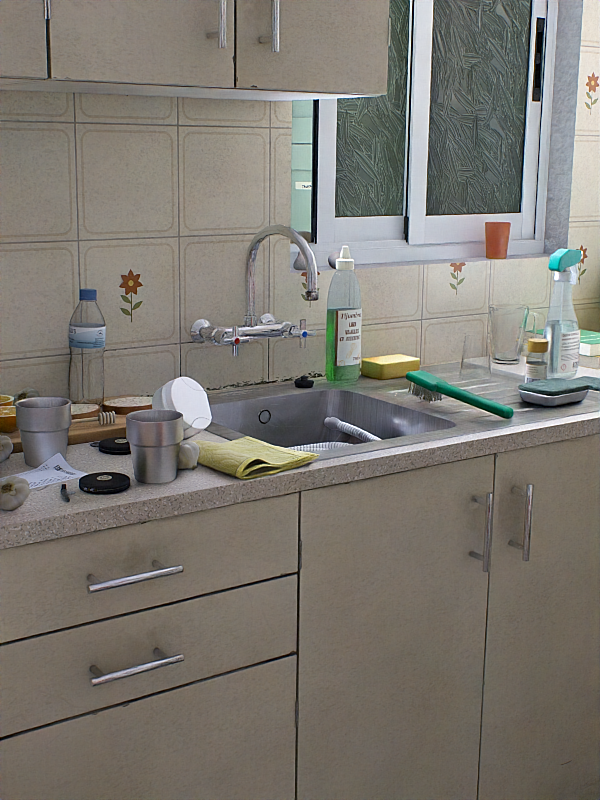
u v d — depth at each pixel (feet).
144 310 6.794
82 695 4.978
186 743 5.355
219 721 5.444
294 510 5.463
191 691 5.314
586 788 7.260
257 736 5.598
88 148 6.397
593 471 6.701
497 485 6.249
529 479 6.390
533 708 6.798
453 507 6.084
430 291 8.073
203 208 6.893
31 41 5.013
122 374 6.790
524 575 6.521
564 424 6.443
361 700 5.962
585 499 6.707
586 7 8.427
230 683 5.439
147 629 5.108
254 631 5.463
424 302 8.060
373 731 6.056
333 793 5.973
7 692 4.765
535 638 6.685
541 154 8.790
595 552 6.856
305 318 7.488
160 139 6.642
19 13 4.959
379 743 6.100
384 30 6.096
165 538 5.071
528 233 8.908
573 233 8.807
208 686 5.366
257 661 5.508
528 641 6.653
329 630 5.739
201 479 5.265
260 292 7.245
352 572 5.754
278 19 5.546
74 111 6.309
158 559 5.071
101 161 6.457
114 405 6.279
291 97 6.531
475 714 6.505
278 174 7.155
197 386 6.014
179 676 5.258
